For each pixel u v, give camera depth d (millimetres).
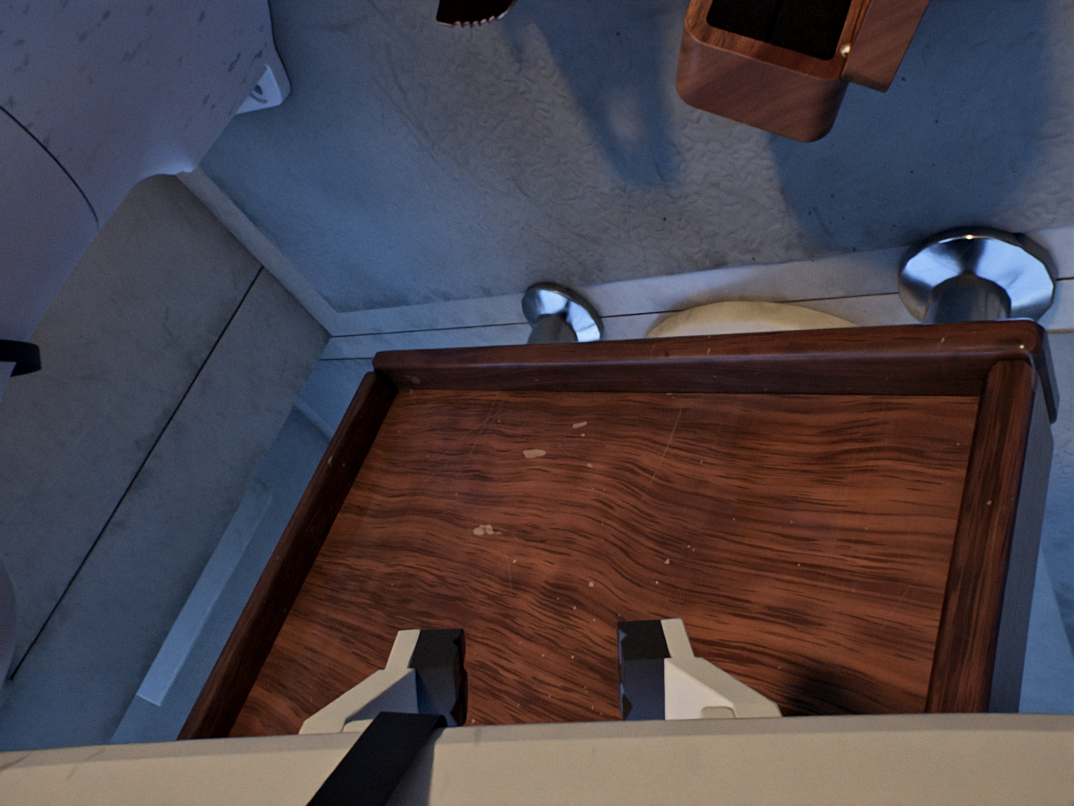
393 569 393
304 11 426
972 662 199
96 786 112
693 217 409
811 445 282
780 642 252
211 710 401
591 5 340
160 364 649
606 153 403
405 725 119
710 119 357
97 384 615
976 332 243
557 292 513
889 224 357
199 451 675
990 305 337
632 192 416
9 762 120
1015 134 300
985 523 214
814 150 345
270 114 517
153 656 652
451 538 378
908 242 360
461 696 165
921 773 104
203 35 407
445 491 400
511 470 376
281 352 728
